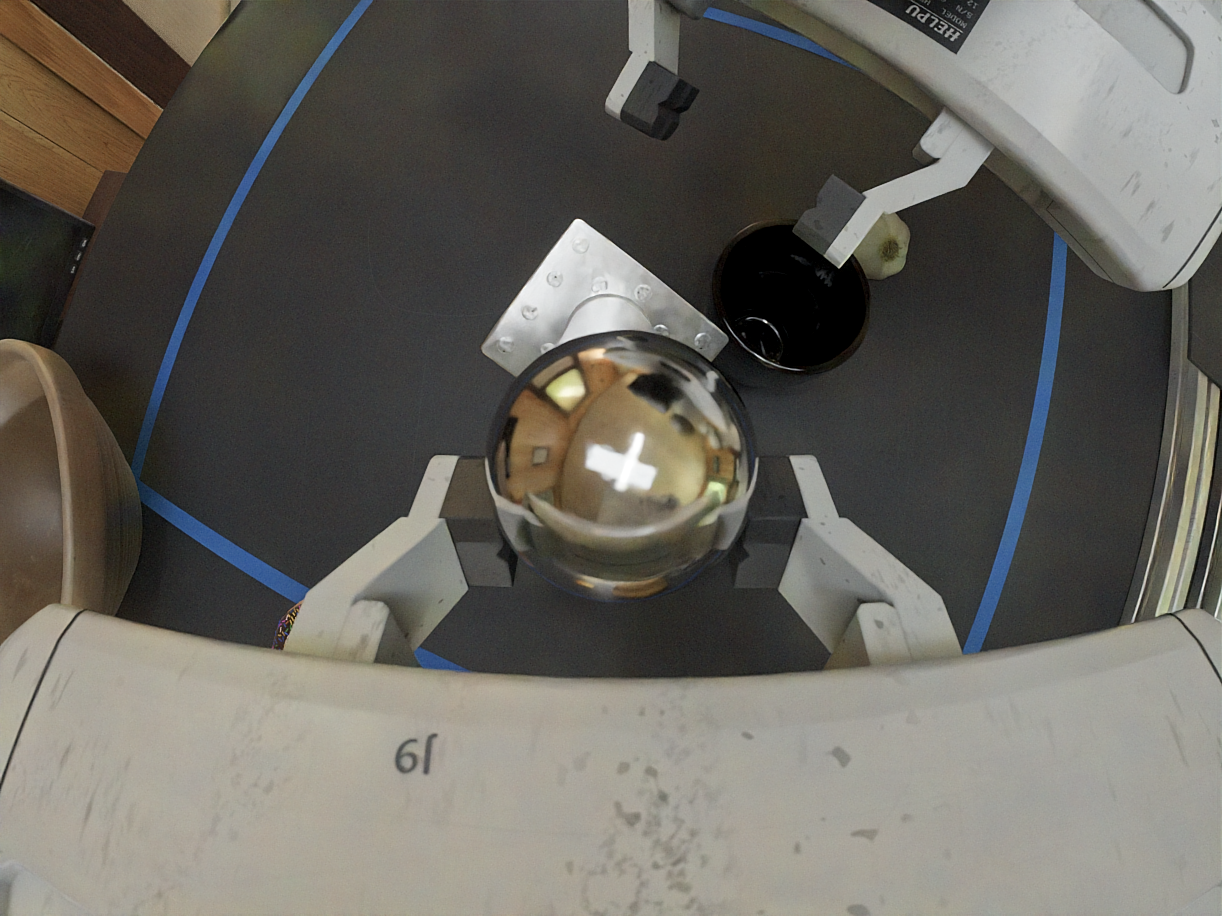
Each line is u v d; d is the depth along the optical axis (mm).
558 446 63
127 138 716
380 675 53
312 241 367
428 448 353
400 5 378
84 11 462
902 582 69
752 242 257
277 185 373
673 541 64
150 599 362
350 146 370
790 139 351
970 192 342
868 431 339
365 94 373
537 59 366
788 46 356
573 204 357
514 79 365
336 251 365
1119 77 60
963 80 78
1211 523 305
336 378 360
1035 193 100
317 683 52
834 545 75
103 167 695
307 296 365
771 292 312
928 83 83
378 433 356
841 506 337
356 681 52
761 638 336
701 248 350
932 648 60
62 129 562
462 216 361
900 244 313
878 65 104
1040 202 99
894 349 340
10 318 497
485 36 370
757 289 311
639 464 61
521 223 358
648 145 356
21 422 314
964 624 328
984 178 342
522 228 358
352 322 361
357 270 363
